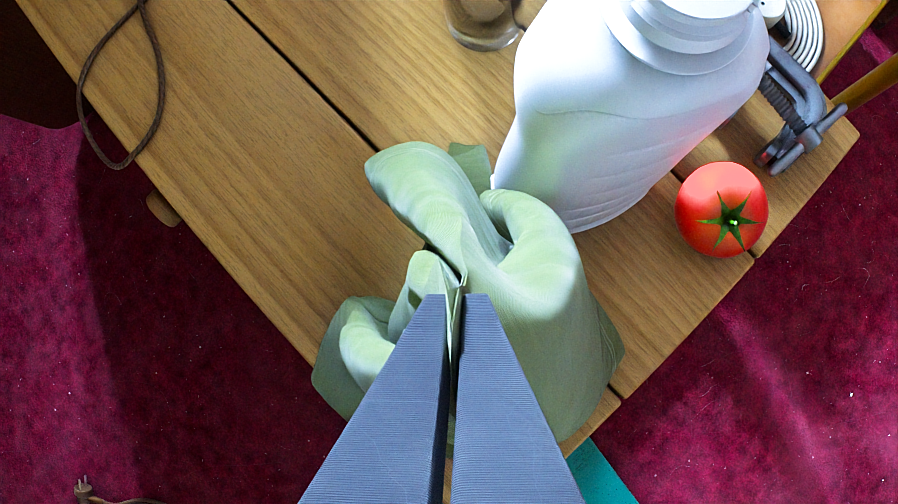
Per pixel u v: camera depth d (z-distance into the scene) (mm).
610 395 429
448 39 459
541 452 87
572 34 197
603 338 383
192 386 997
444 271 125
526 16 458
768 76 431
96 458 994
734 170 392
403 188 222
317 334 443
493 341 106
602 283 436
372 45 461
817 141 391
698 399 956
